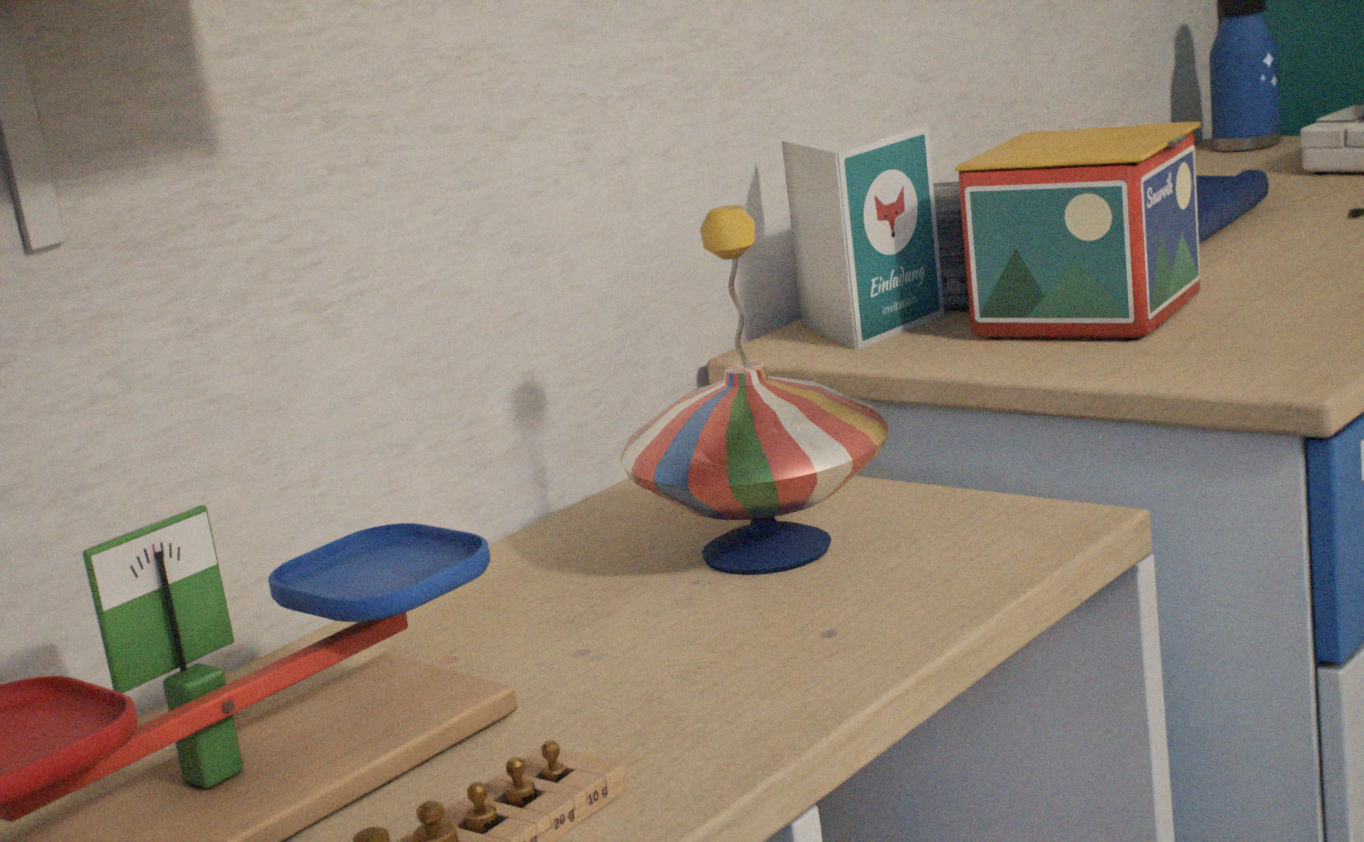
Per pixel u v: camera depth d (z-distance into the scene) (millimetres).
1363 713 1278
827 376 1418
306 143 1193
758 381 1192
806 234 1500
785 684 1036
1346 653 1247
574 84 1371
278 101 1174
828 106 1606
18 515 1064
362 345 1241
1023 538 1199
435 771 992
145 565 949
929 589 1139
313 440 1216
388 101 1241
